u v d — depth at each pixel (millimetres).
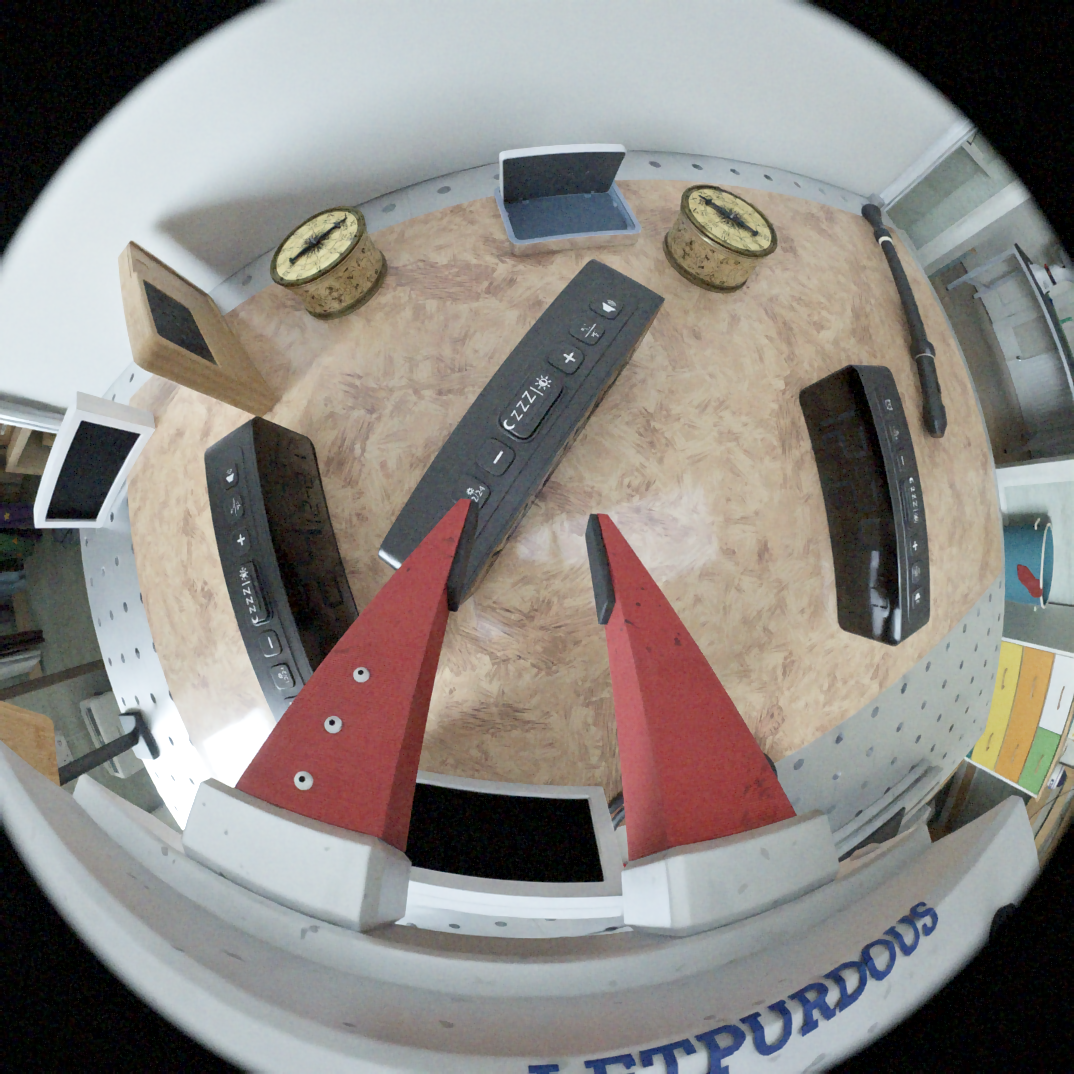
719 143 193
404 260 217
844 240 215
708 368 219
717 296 218
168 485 220
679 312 219
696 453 221
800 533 222
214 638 223
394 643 54
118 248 92
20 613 334
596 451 221
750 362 219
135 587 223
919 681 226
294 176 152
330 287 184
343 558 222
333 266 167
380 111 125
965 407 219
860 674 224
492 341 219
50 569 536
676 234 192
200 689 224
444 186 217
